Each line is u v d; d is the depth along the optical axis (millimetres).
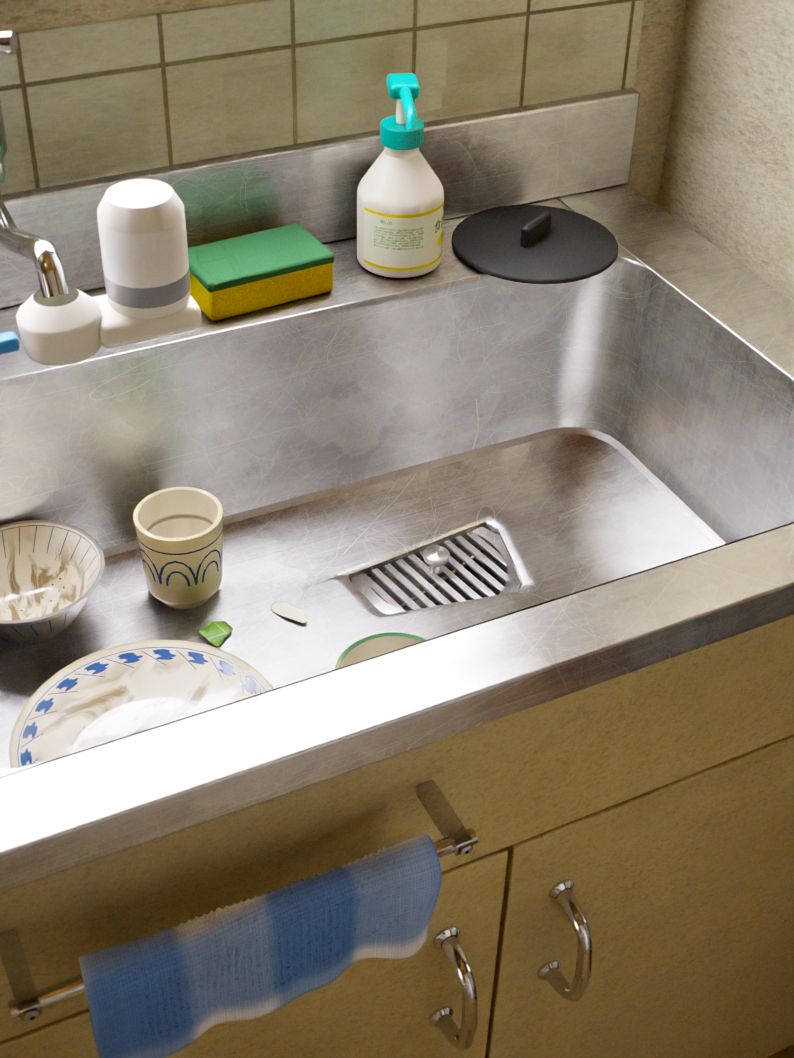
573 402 1276
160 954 744
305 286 1109
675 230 1234
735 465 1125
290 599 1101
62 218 1074
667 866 1052
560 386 1263
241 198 1134
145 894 793
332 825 835
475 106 1199
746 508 1125
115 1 1013
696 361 1141
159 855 779
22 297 1097
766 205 1214
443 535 1173
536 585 1122
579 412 1280
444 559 1130
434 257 1151
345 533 1168
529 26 1177
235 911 764
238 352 1089
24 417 1035
